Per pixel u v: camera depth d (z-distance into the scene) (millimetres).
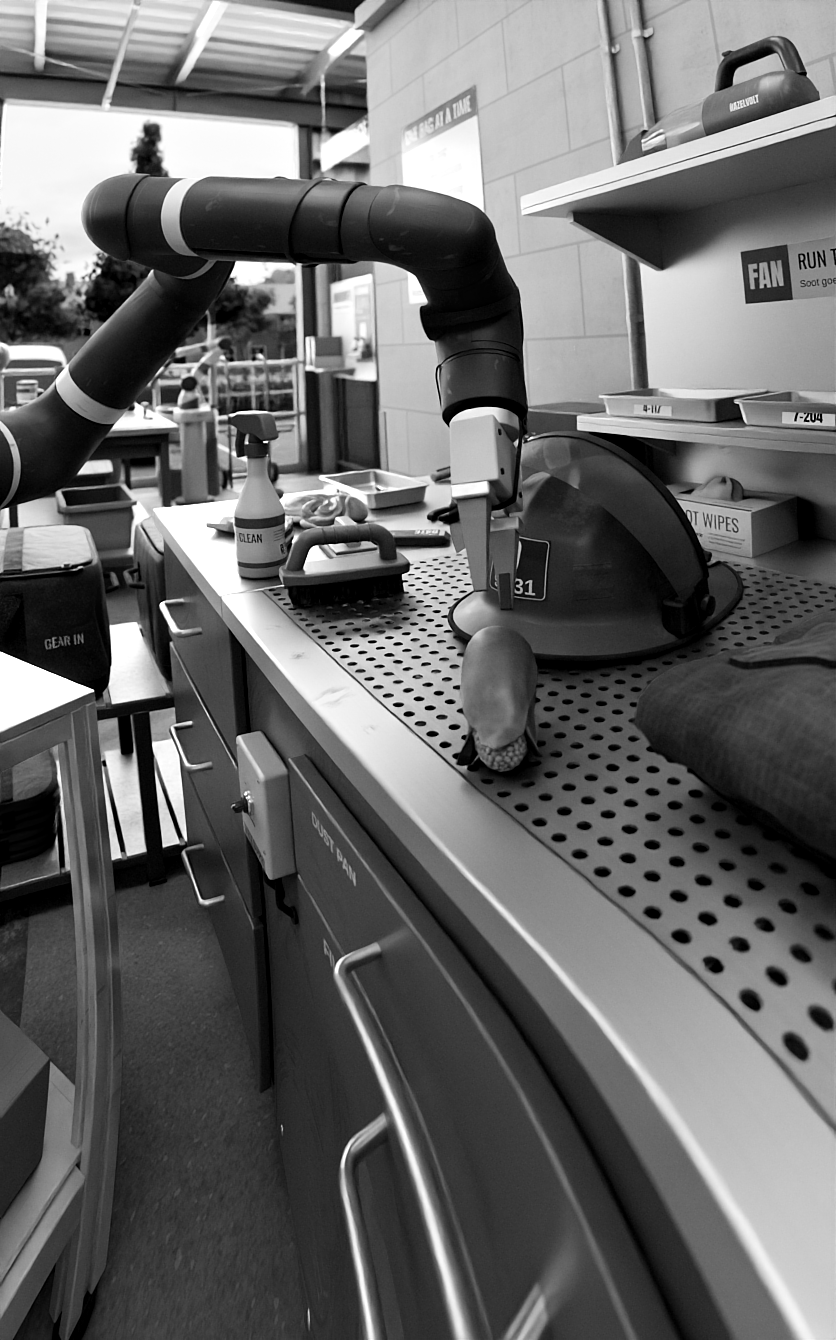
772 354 1030
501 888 343
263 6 4489
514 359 685
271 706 785
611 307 1406
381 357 2316
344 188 680
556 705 558
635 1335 255
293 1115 719
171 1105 883
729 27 1157
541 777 453
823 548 892
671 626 658
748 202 1076
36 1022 998
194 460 4869
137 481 5859
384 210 650
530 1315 296
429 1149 395
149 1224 785
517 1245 315
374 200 658
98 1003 760
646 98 1303
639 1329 256
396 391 2217
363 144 5555
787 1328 193
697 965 280
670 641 650
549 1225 294
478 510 565
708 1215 213
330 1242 599
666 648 639
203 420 4929
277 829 703
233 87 7087
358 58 6576
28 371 5607
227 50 6251
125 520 3297
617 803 414
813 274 973
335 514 1191
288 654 689
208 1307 734
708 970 282
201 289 938
